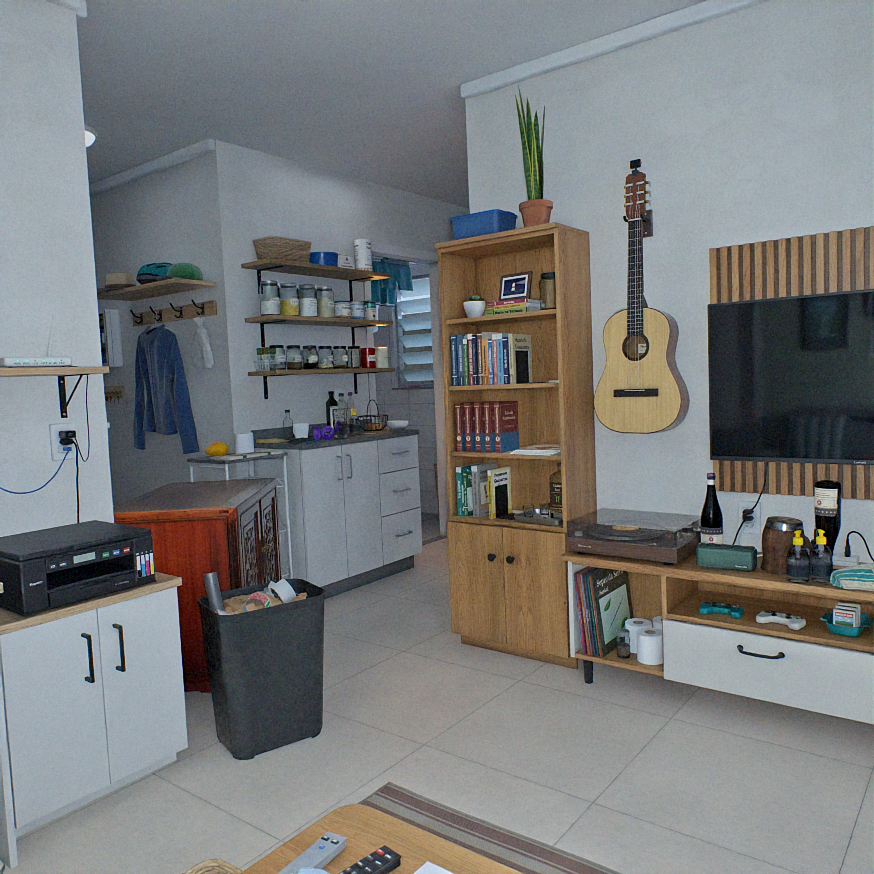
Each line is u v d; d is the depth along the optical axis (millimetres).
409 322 6727
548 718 2608
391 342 6808
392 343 6802
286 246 4073
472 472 3248
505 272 3324
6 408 2314
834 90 2497
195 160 4086
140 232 4472
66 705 2071
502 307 3102
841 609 2364
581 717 2605
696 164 2793
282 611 2425
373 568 4383
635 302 2828
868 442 2365
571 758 2331
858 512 2558
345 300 4755
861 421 2373
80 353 2497
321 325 4566
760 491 2725
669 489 2961
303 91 3366
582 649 2859
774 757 2285
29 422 2369
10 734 1955
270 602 2427
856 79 2456
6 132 2306
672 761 2287
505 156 3292
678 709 2635
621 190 2980
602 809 2052
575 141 3083
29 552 2009
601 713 2629
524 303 3029
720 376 2629
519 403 3336
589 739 2446
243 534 2852
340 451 4157
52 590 2046
